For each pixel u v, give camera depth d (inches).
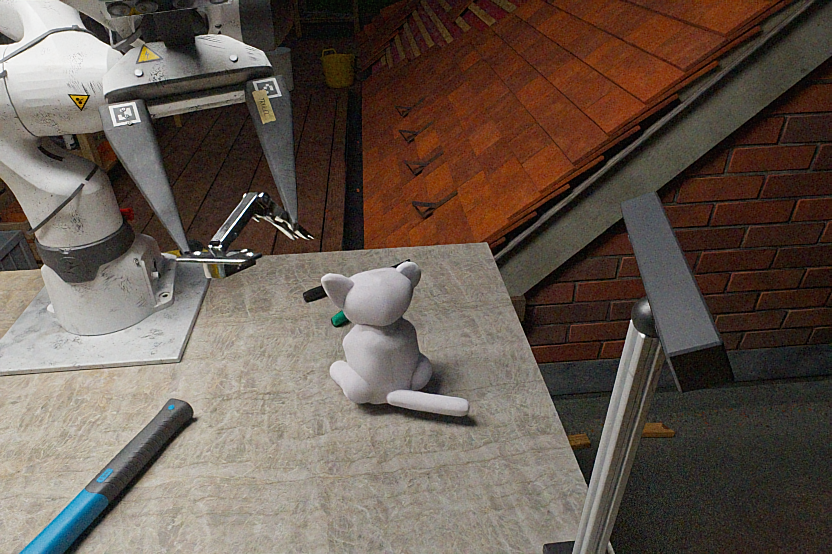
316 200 124.63
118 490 23.51
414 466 24.99
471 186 64.12
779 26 46.69
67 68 25.86
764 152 54.58
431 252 40.50
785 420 70.36
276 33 23.12
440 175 72.76
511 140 63.49
